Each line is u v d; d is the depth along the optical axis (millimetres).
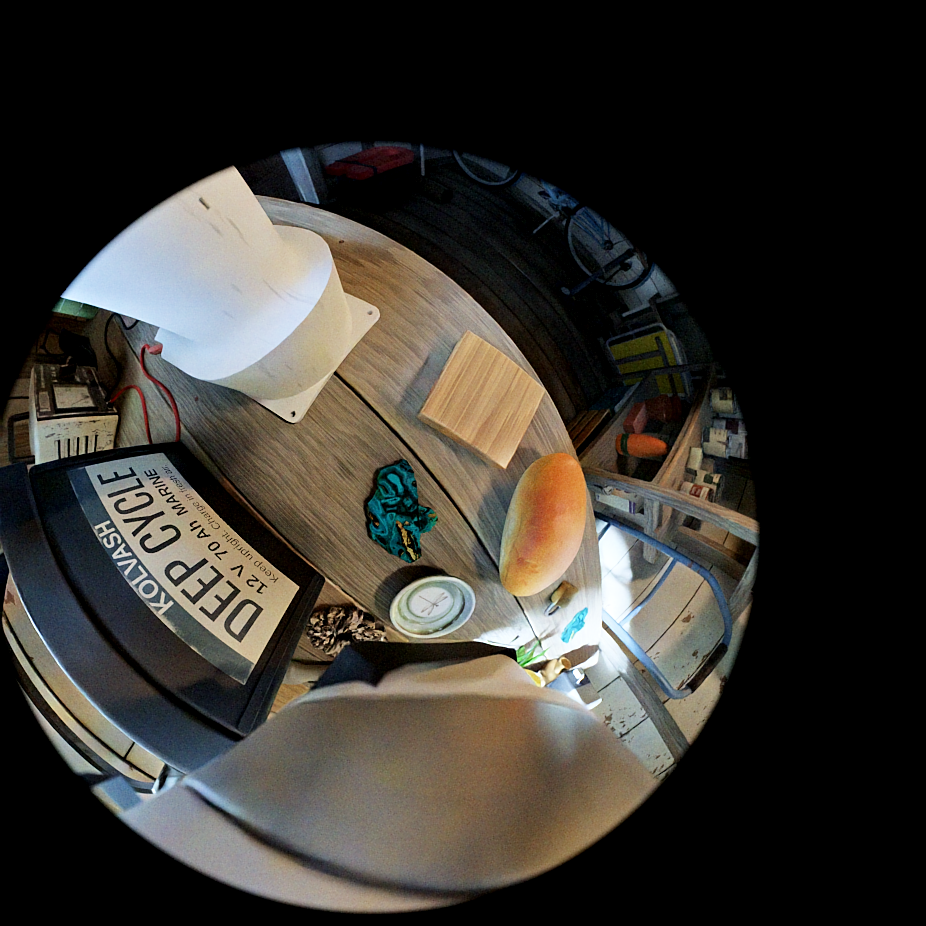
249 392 117
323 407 150
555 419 131
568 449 139
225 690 70
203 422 156
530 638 245
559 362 647
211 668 73
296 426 157
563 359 631
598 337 464
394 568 204
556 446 141
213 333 55
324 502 182
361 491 176
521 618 226
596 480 470
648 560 320
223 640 90
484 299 575
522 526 139
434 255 474
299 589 171
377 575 209
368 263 88
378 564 204
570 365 634
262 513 192
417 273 91
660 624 208
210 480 168
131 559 69
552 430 136
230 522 159
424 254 478
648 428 398
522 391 110
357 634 216
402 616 213
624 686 212
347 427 156
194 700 54
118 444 165
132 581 64
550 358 651
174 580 88
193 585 97
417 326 116
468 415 123
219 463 173
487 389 114
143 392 135
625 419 430
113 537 63
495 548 187
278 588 153
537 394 108
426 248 453
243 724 61
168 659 58
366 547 197
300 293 59
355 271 93
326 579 217
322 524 191
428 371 132
